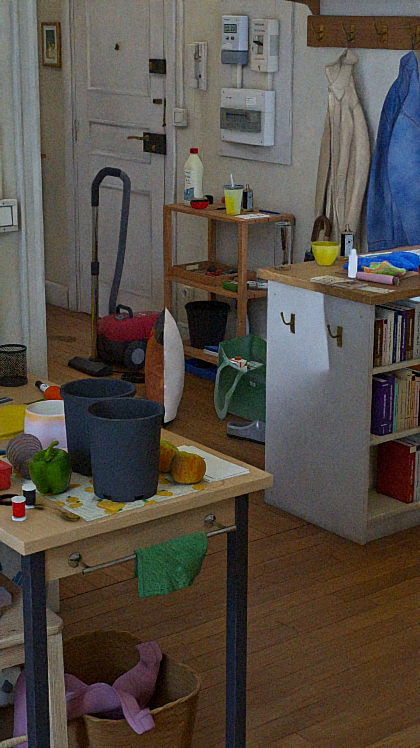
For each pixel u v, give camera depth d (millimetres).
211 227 6479
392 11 5380
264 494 4823
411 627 3797
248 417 5668
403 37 5329
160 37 6638
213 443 5384
